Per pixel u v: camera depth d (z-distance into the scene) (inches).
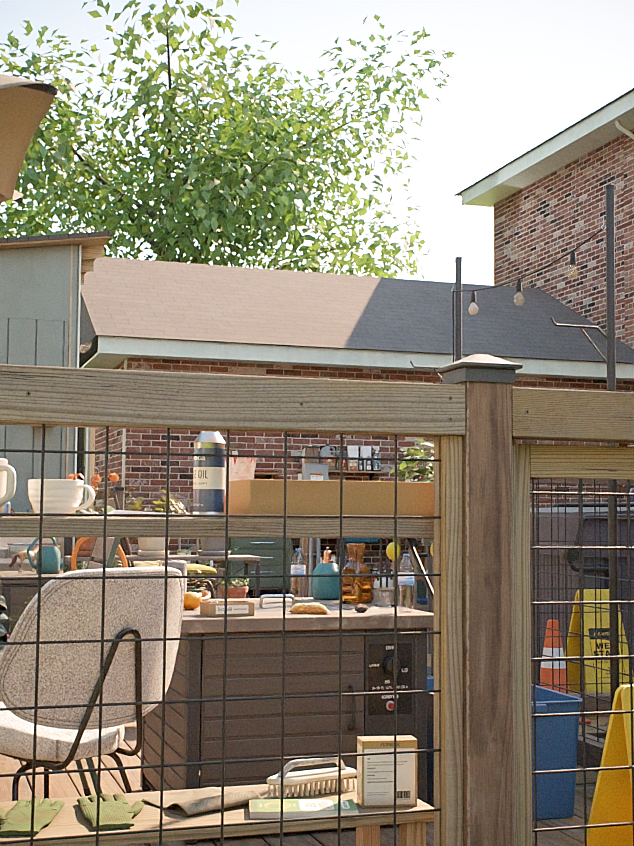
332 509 86.21
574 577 249.38
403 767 87.92
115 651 104.55
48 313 356.46
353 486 86.84
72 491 81.02
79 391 76.77
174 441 521.20
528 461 88.97
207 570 248.76
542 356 563.45
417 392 83.89
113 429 552.58
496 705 84.03
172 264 622.21
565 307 658.46
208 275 612.29
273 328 542.84
